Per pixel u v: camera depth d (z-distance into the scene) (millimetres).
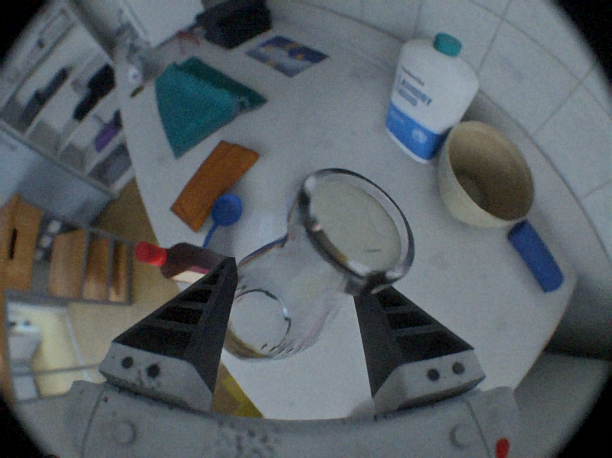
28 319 1464
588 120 131
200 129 447
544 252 238
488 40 207
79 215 1389
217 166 406
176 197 410
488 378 242
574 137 170
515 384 225
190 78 485
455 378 52
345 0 365
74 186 1196
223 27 471
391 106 327
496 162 286
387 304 98
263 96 458
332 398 277
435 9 238
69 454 487
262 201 380
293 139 409
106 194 1492
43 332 1376
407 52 220
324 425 51
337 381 285
